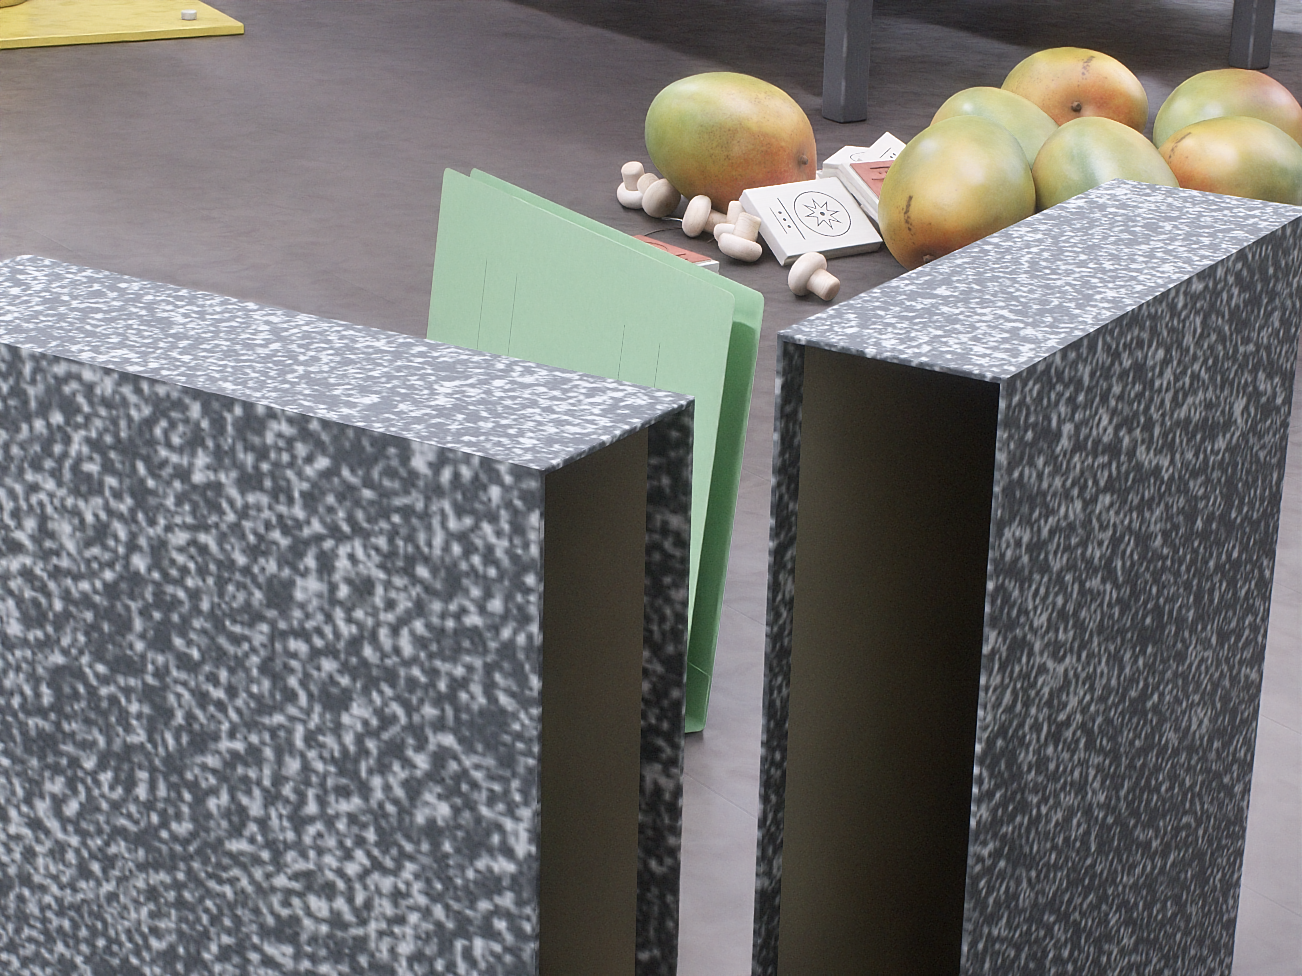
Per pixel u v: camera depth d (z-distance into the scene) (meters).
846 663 1.012
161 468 0.867
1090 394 0.942
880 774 1.057
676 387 1.423
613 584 0.888
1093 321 0.943
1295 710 1.490
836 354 0.956
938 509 1.054
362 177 2.580
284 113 2.833
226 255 2.310
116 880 0.931
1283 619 1.611
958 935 1.156
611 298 1.472
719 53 3.190
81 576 0.900
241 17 3.331
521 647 0.809
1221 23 3.451
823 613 0.988
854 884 1.057
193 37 3.205
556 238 1.517
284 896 0.890
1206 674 1.105
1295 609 1.626
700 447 1.407
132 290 0.951
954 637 1.091
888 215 2.241
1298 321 1.114
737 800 1.372
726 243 2.310
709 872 1.299
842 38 2.820
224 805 0.894
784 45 3.245
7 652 0.929
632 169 2.474
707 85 2.384
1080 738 1.000
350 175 2.587
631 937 0.925
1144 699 1.049
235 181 2.554
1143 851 1.084
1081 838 1.022
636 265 1.450
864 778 1.046
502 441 0.810
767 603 0.953
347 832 0.868
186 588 0.876
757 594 1.628
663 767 0.898
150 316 0.922
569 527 0.891
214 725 0.886
